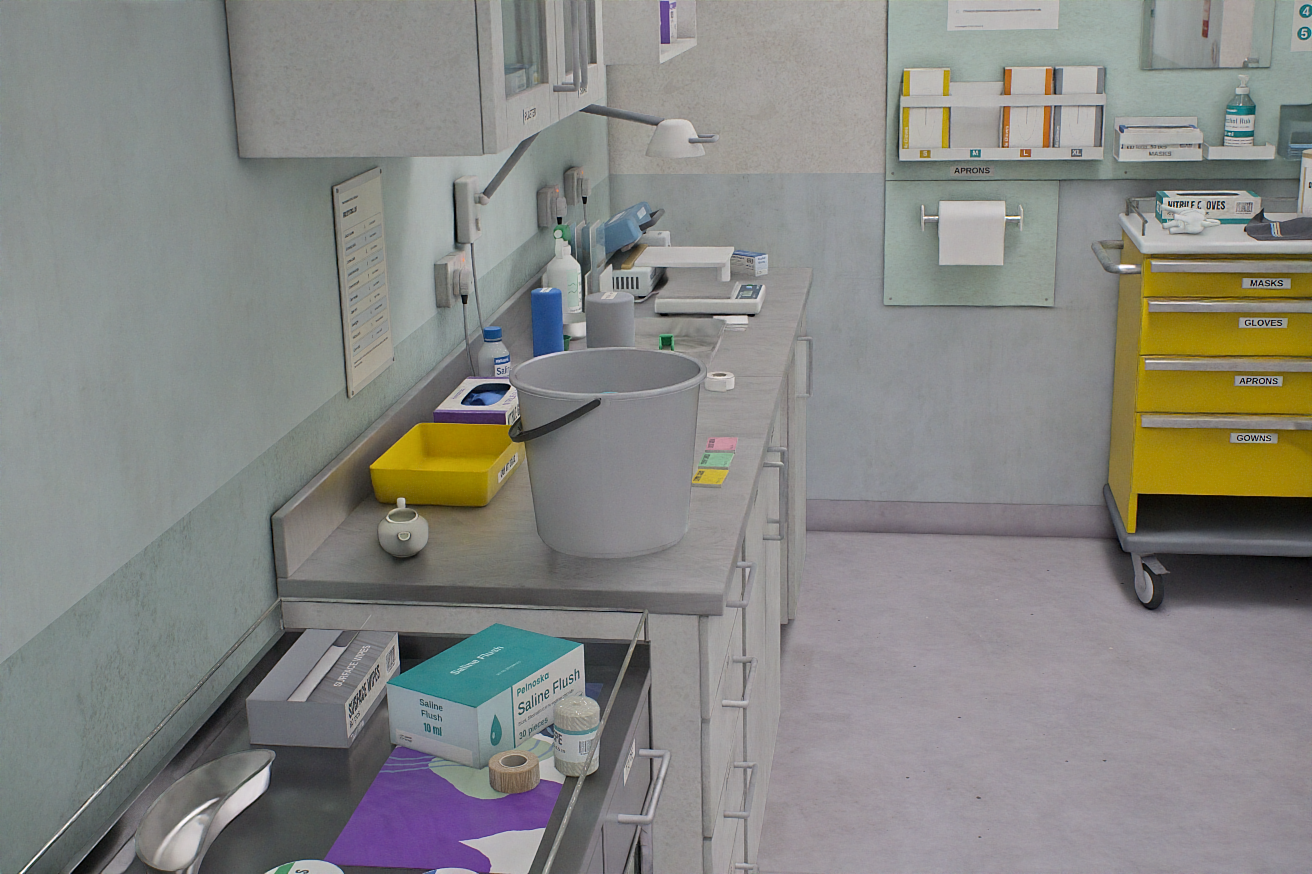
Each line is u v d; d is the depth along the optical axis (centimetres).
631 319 310.9
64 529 172.5
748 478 269.6
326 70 210.7
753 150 484.1
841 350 497.1
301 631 215.5
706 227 492.4
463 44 207.4
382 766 186.2
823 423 504.2
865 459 505.5
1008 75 460.0
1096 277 480.5
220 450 212.0
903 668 415.9
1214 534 443.1
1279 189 466.6
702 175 488.3
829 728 385.2
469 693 185.7
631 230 403.9
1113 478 474.4
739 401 314.8
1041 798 351.7
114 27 181.4
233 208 214.8
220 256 210.9
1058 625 439.4
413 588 228.8
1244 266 417.1
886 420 501.2
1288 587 460.8
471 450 282.8
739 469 274.3
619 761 187.1
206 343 207.1
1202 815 343.3
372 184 268.8
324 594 231.0
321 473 247.2
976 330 489.7
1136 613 445.8
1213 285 422.6
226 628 215.0
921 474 504.4
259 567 225.8
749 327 374.9
